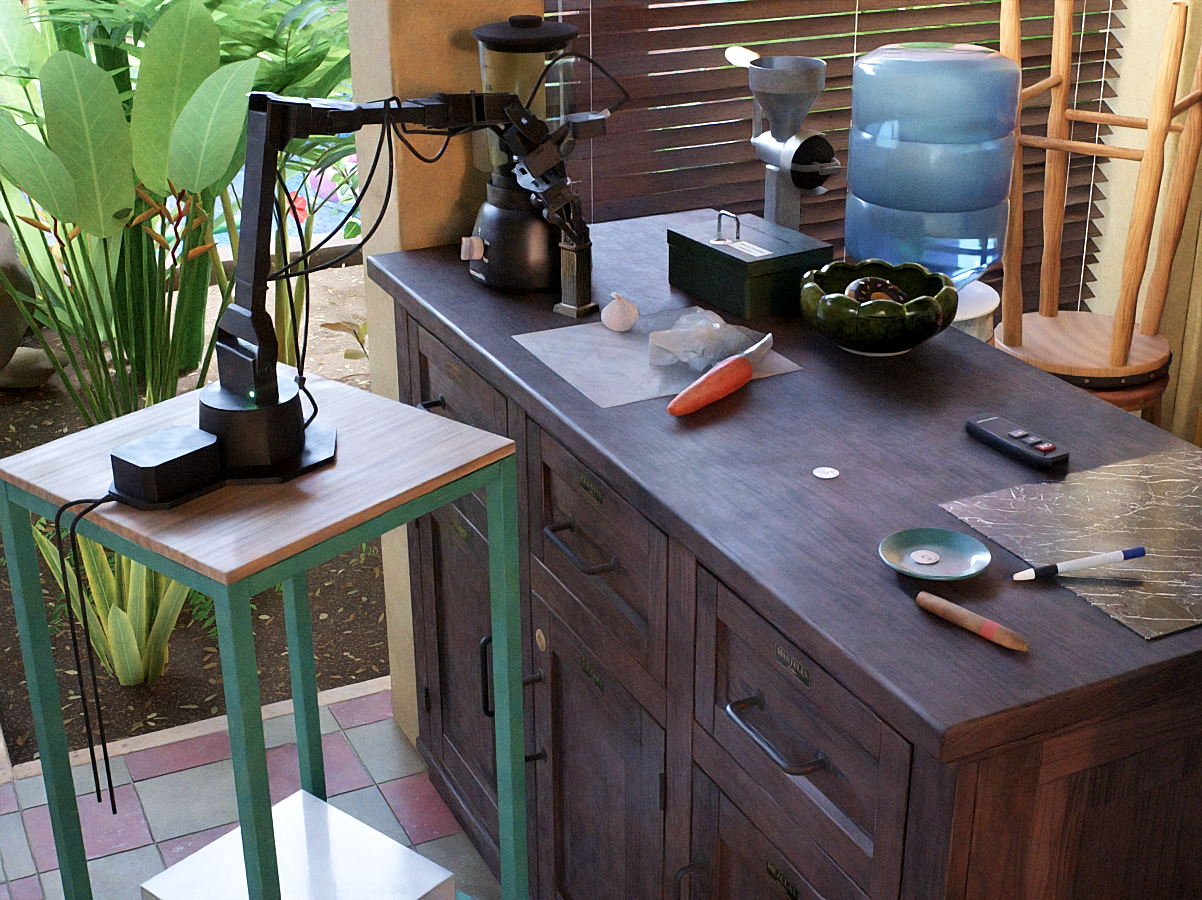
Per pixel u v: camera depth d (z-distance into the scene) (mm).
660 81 2916
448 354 2461
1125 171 3404
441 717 2837
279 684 3466
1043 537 1683
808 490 1796
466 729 2727
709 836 1925
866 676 1461
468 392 2410
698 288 2390
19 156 3823
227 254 6073
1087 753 1502
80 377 4462
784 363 2151
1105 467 1840
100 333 5304
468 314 2342
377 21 2545
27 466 2067
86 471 2052
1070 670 1449
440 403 2528
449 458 2080
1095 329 3089
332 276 6063
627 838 2170
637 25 2836
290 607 2531
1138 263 2811
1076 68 3313
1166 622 1521
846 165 3125
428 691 2878
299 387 2098
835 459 1871
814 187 2474
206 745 3134
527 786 2487
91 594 3689
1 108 4634
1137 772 1556
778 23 2984
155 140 4209
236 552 1847
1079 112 3024
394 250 2672
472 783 2742
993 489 1794
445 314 2342
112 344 4518
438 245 2663
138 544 1906
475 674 2629
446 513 2607
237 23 4336
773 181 2522
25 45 4415
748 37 2939
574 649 2210
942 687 1426
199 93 3643
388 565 3040
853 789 1611
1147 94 3307
